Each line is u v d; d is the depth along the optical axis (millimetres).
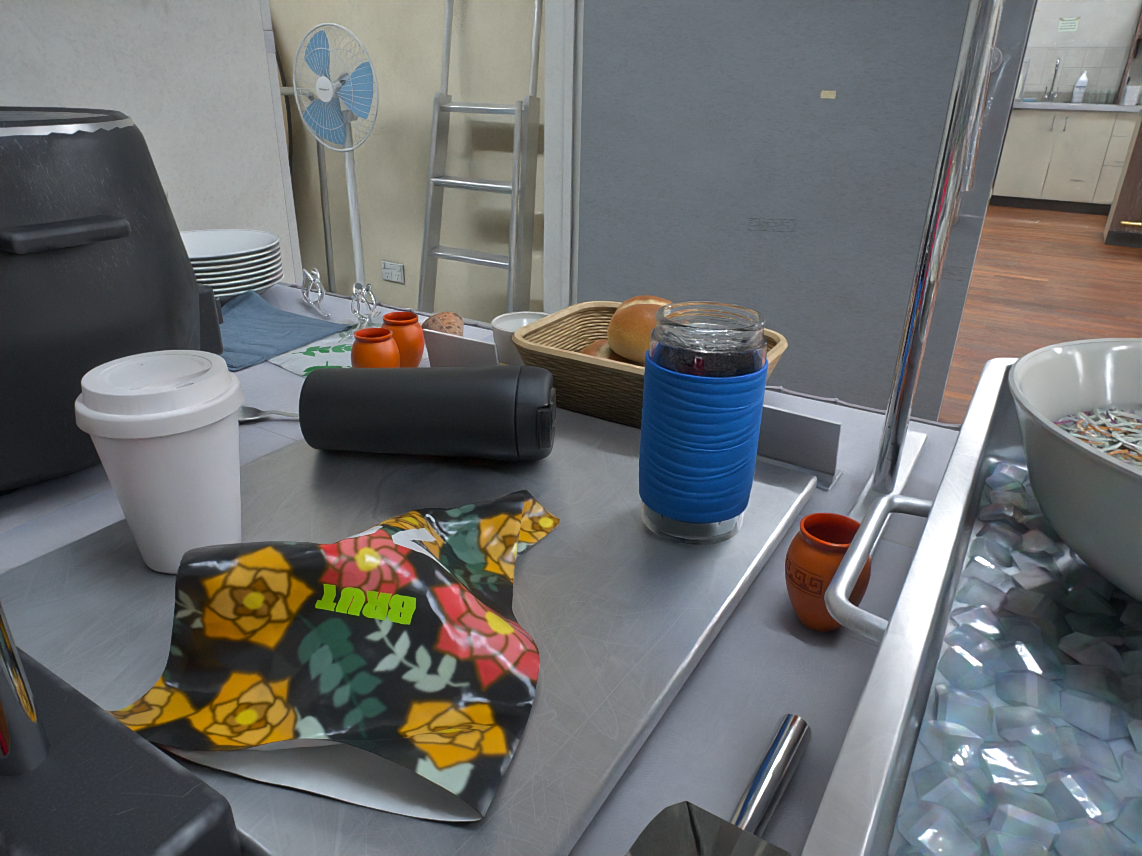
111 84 1106
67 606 456
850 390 2029
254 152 1324
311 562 398
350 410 605
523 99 2534
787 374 2103
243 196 1326
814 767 385
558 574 493
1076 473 368
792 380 2101
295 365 895
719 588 483
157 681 398
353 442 617
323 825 326
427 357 928
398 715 380
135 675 405
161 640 430
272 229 1390
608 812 360
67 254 555
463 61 2606
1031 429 400
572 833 327
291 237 1429
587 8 2041
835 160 1856
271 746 344
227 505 485
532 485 600
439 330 944
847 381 2025
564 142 2250
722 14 1875
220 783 345
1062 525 399
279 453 643
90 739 331
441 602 403
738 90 1916
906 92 1732
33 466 579
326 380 616
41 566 492
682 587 483
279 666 396
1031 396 464
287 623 402
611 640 437
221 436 463
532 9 2411
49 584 475
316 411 608
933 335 1877
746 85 1902
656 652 428
